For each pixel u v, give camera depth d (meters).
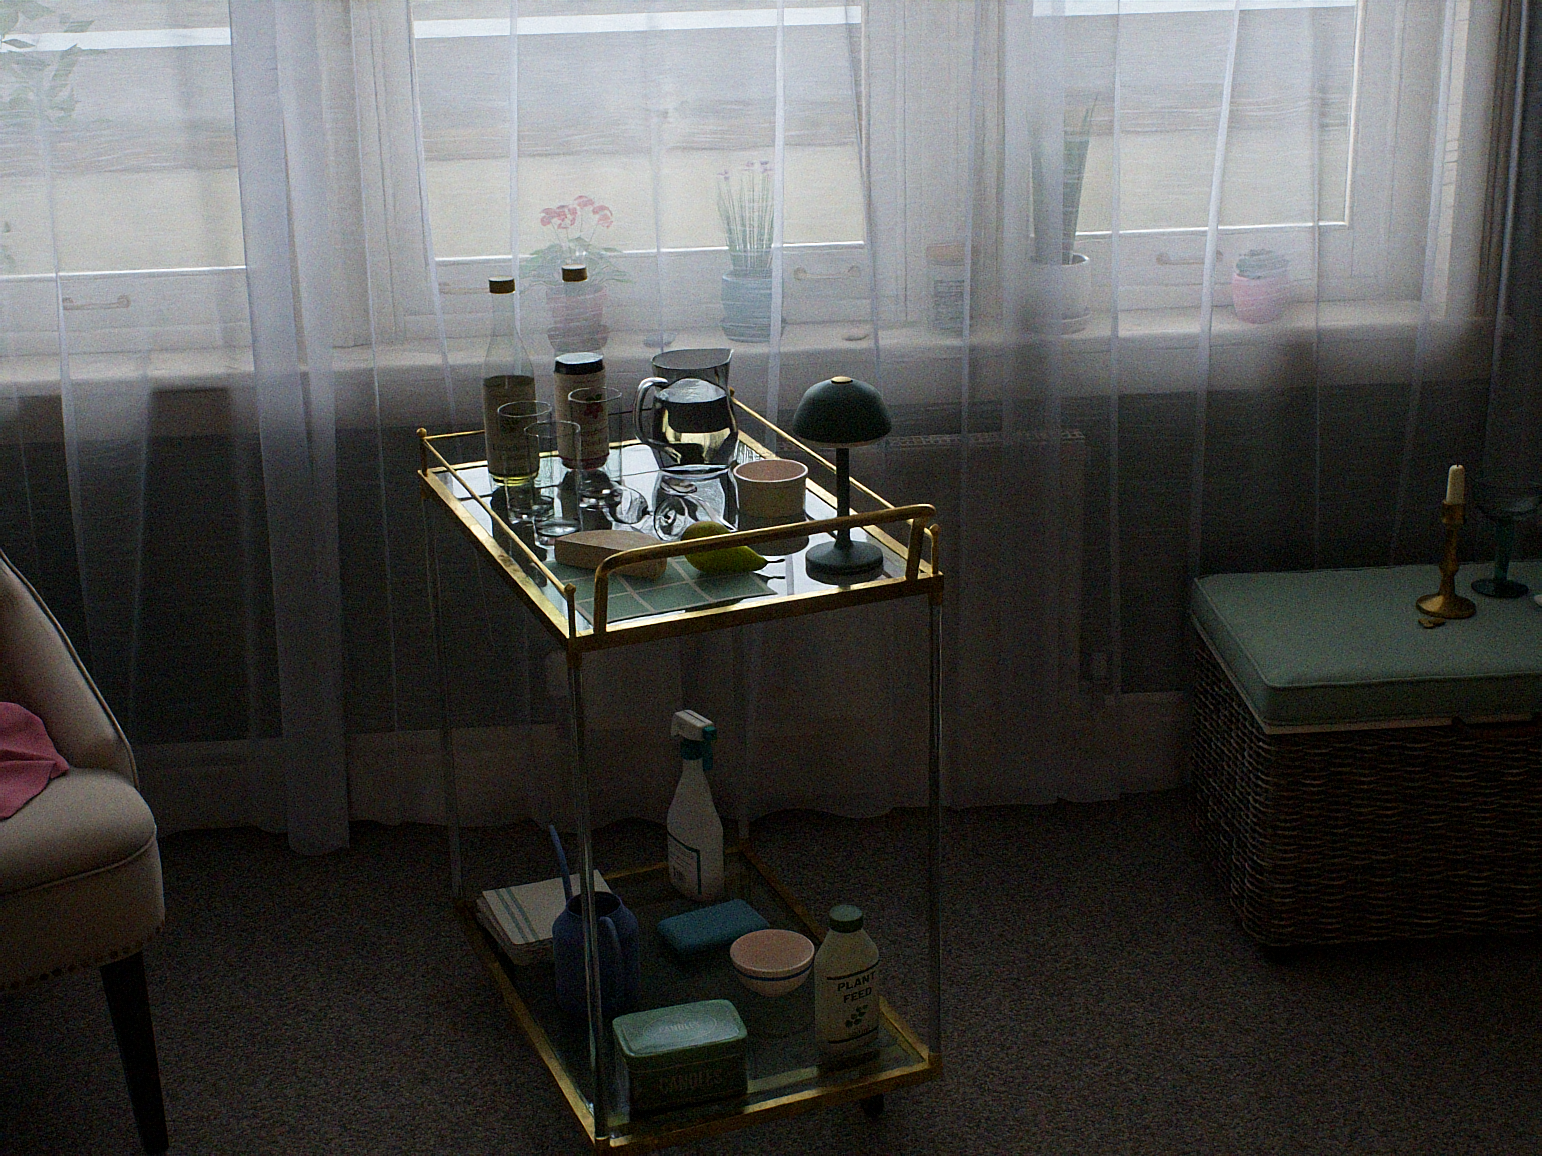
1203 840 3.466
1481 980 3.195
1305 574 3.438
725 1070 2.774
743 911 3.158
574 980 2.947
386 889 3.523
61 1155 2.887
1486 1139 2.844
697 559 2.615
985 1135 2.878
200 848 3.667
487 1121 2.933
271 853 3.645
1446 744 3.128
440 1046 3.102
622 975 2.877
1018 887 3.479
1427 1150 2.825
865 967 2.844
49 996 3.250
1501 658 3.119
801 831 3.671
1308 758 3.107
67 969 2.695
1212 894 3.444
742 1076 2.788
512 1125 2.924
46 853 2.651
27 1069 3.074
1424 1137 2.851
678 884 3.264
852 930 2.821
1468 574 3.419
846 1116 2.924
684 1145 2.873
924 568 2.636
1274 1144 2.845
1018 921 3.382
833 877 3.523
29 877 2.635
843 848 3.612
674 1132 2.718
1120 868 3.528
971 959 3.282
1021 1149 2.848
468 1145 2.885
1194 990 3.189
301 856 3.632
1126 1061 3.026
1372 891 3.198
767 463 2.881
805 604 2.560
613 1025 2.803
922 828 3.670
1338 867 3.167
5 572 3.041
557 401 2.971
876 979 2.865
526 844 3.652
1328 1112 2.906
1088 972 3.241
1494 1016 3.107
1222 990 3.187
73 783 2.779
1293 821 3.151
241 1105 2.981
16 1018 3.197
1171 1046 3.057
